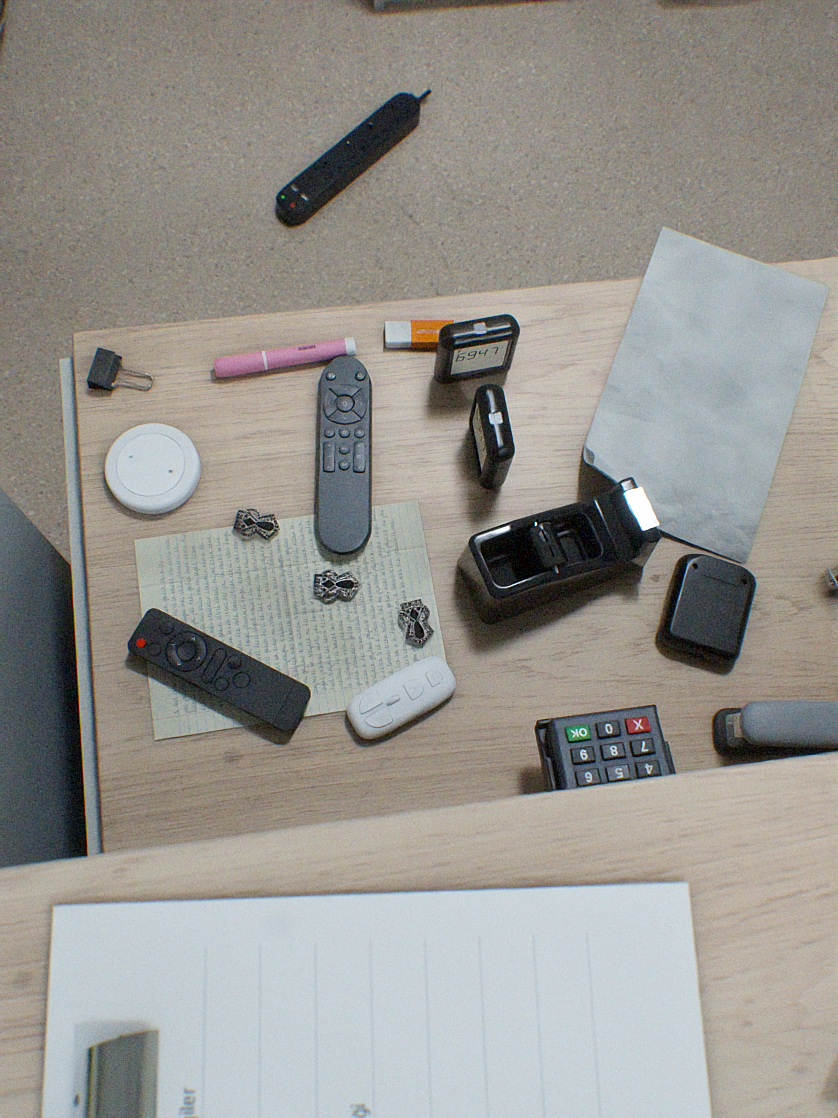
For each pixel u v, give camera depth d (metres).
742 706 0.908
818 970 0.526
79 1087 0.489
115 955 0.508
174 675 0.890
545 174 1.909
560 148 1.926
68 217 1.838
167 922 0.513
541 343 0.992
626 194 1.906
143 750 0.873
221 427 0.953
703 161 1.933
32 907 0.516
